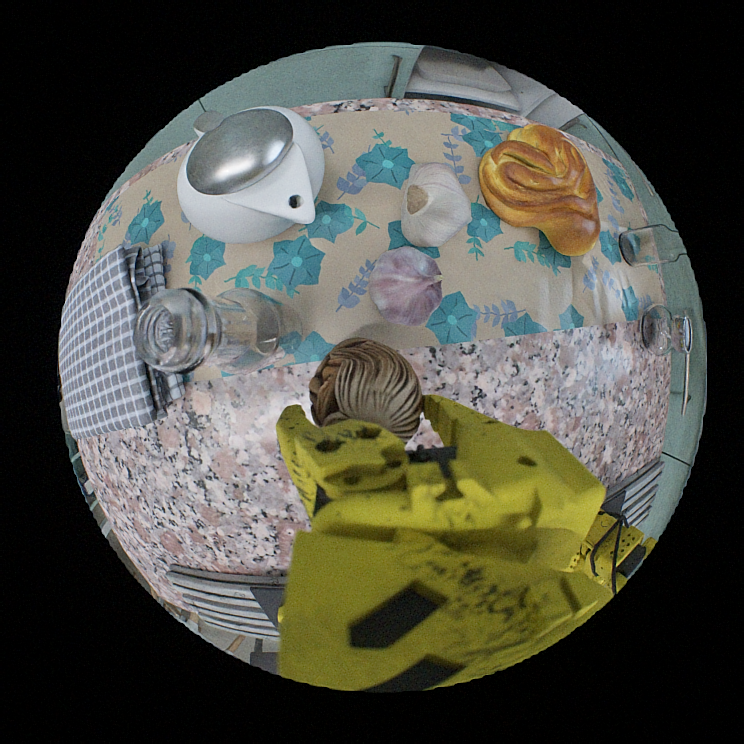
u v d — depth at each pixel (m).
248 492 0.250
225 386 0.239
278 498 0.254
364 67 0.342
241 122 0.116
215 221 0.151
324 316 0.242
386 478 0.058
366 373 0.122
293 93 0.399
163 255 0.217
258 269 0.231
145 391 0.178
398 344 0.251
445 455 0.072
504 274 0.255
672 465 0.329
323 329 0.243
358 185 0.232
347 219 0.233
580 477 0.058
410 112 0.227
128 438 0.230
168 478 0.240
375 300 0.220
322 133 0.222
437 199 0.195
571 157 0.199
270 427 0.247
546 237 0.256
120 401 0.170
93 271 0.140
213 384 0.237
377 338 0.248
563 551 0.056
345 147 0.227
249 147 0.122
